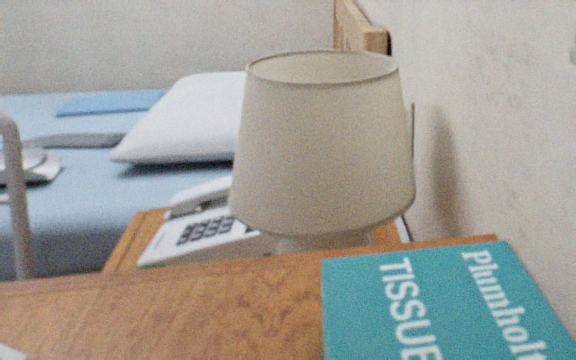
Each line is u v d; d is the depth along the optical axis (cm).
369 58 74.0
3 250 100.3
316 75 75.8
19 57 185.2
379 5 120.7
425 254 34.3
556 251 38.6
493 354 26.2
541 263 41.0
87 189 112.5
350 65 75.5
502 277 32.1
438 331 27.7
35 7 183.6
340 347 26.5
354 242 67.3
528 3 42.7
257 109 60.2
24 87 187.1
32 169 118.9
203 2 194.2
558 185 38.2
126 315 36.8
